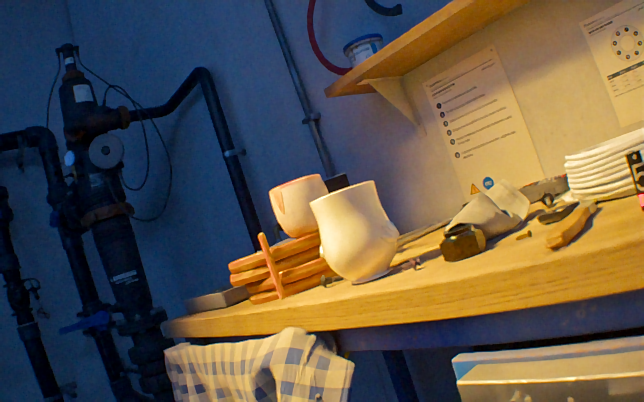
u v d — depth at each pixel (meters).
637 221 0.321
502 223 0.525
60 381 2.633
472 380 0.385
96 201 1.885
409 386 1.274
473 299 0.393
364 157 1.318
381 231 0.566
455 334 0.453
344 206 0.565
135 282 1.901
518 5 0.872
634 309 0.311
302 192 0.749
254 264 0.728
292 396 0.545
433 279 0.437
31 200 2.808
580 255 0.312
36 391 2.530
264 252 0.709
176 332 0.948
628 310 0.315
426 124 1.139
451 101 1.069
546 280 0.337
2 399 2.397
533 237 0.449
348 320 0.525
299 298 0.652
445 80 1.068
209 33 1.774
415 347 0.498
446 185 1.134
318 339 0.586
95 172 1.900
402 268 0.590
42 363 2.393
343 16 1.255
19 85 2.908
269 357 0.571
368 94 1.255
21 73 2.931
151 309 1.936
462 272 0.417
